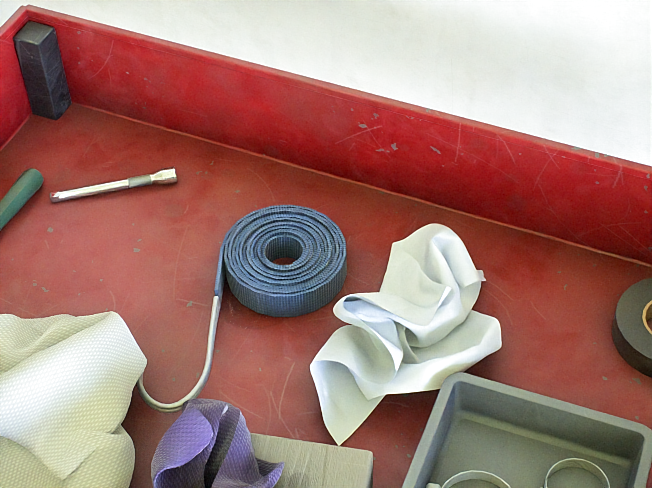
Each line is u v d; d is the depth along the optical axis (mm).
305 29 1105
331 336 856
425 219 943
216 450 744
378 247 924
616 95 1019
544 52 1017
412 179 945
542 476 783
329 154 962
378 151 938
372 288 897
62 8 1212
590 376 841
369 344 859
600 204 886
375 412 824
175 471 715
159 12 1163
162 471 713
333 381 833
